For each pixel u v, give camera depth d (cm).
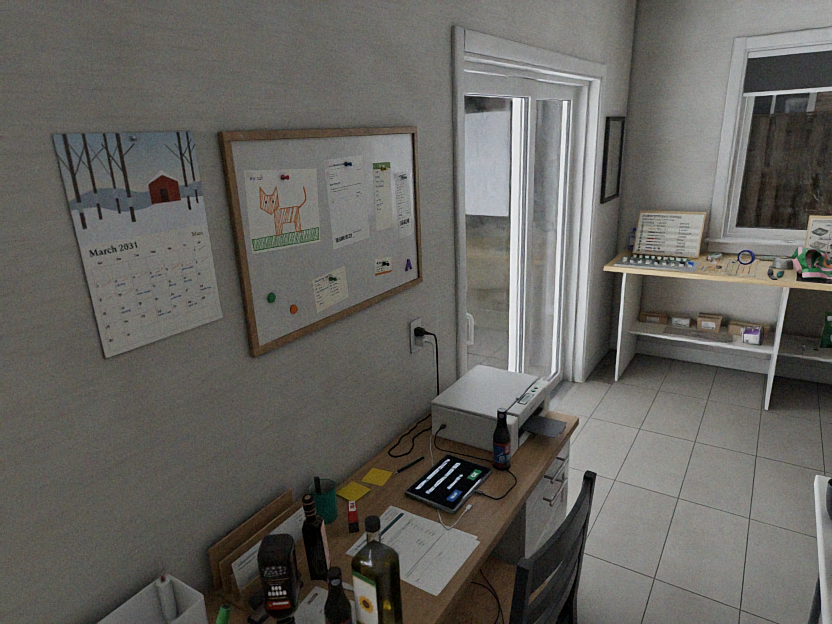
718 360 429.1
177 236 115.7
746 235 405.5
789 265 359.4
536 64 258.3
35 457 98.8
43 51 91.5
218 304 126.5
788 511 270.7
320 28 142.0
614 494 286.9
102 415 107.8
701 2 372.9
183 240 116.9
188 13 111.6
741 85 374.1
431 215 200.0
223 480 135.4
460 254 219.5
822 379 396.7
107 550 112.7
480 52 211.6
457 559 142.8
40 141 92.8
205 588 135.5
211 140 119.7
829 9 341.4
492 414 185.3
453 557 143.5
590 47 322.6
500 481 173.6
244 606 129.8
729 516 268.5
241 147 125.6
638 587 229.7
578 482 297.4
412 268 192.8
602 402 381.2
